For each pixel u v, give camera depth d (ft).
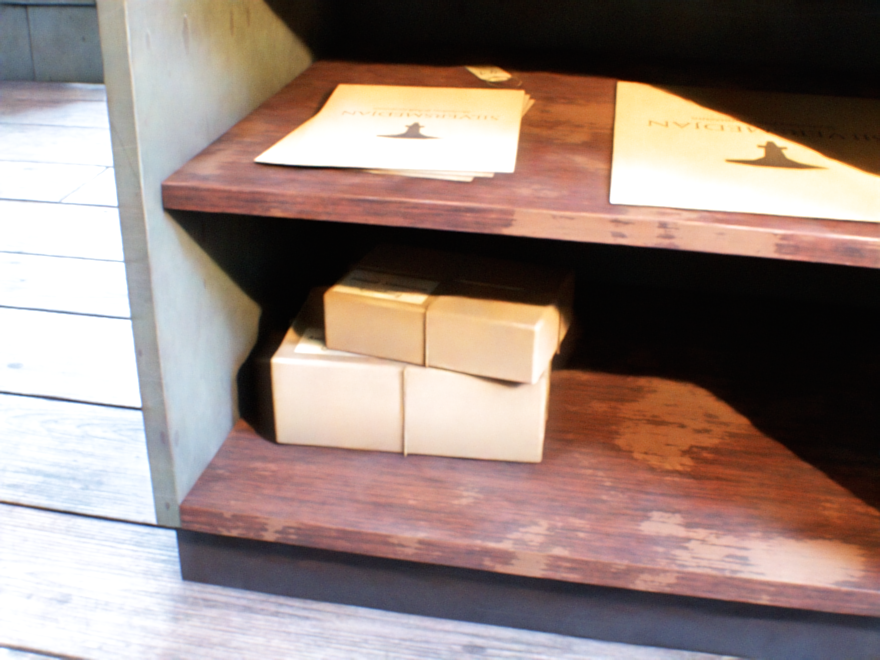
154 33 2.517
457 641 2.966
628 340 3.759
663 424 3.291
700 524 2.863
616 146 2.860
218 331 3.084
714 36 3.713
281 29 3.324
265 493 2.974
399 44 3.883
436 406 3.056
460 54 3.756
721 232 2.415
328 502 2.941
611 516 2.894
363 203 2.551
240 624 3.015
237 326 3.222
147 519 3.428
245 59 3.073
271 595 3.123
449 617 3.030
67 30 7.695
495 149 2.785
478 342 2.942
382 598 3.048
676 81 3.477
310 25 3.580
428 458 3.128
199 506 2.919
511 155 2.744
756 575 2.681
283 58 3.368
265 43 3.208
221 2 2.868
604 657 2.912
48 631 2.972
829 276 3.984
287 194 2.579
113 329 4.554
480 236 4.187
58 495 3.531
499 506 2.931
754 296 4.073
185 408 2.911
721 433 3.248
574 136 2.952
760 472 3.071
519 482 3.028
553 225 2.484
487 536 2.818
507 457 3.102
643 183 2.615
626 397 3.428
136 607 3.068
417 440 3.112
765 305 4.006
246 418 3.307
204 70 2.812
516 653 2.926
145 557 3.262
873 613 2.649
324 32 3.728
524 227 2.500
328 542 2.876
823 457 3.136
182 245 2.795
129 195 2.566
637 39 3.769
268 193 2.587
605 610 2.920
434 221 2.536
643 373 3.561
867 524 2.858
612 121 3.079
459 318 2.932
